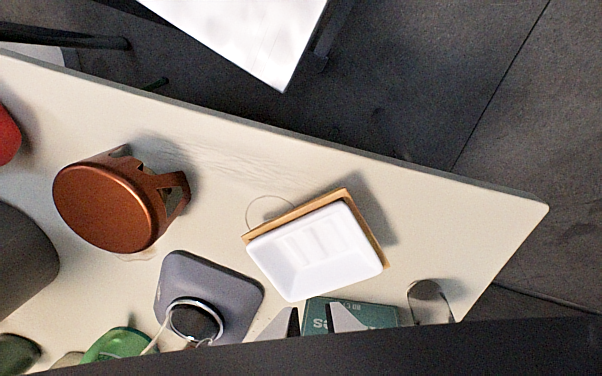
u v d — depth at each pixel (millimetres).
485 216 275
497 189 268
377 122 794
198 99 1021
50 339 501
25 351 497
